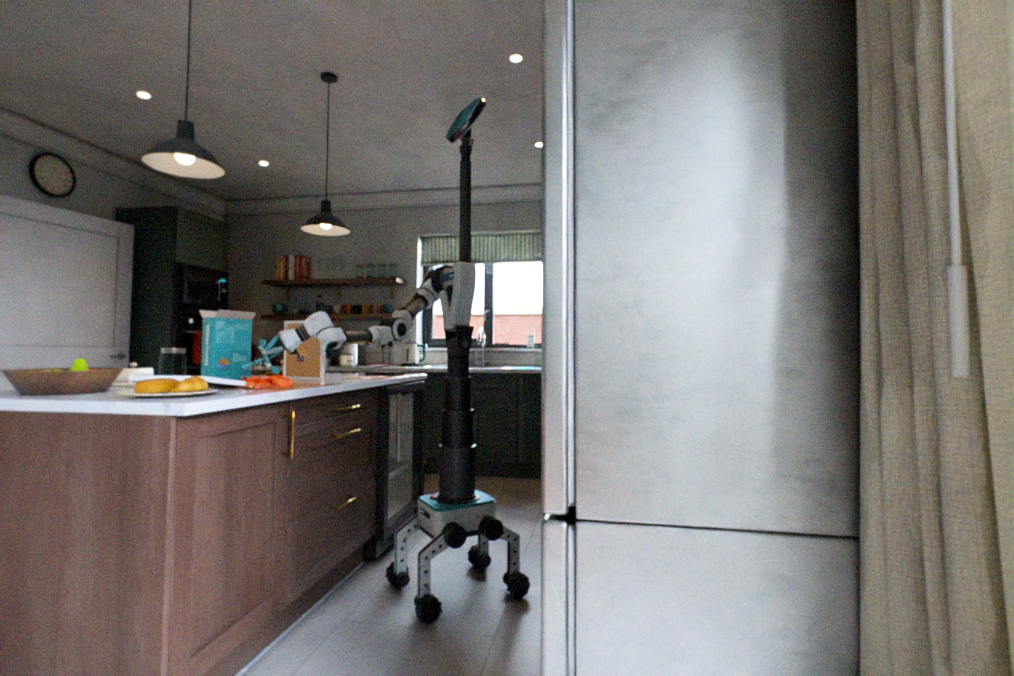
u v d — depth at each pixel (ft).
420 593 6.605
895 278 2.476
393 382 8.732
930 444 2.161
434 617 6.505
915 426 2.215
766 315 2.954
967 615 1.971
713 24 3.089
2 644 4.525
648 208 3.103
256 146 12.860
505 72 9.401
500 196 16.011
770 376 2.934
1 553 4.576
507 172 14.625
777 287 2.951
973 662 1.953
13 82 9.856
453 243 16.362
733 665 2.893
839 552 2.826
